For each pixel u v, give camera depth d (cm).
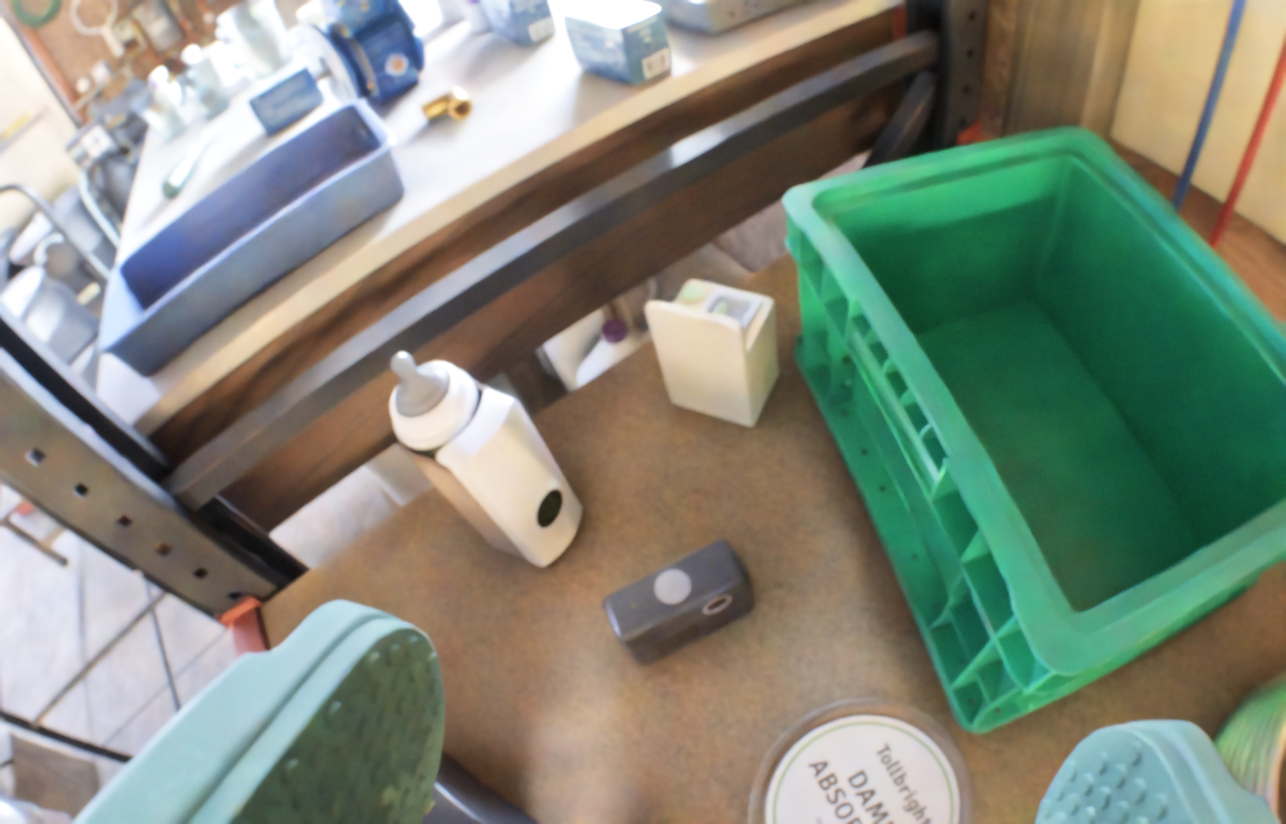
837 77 63.8
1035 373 54.8
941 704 41.7
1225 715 34.7
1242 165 64.1
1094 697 38.8
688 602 42.8
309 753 5.4
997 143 46.6
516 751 45.8
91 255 226.1
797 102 61.9
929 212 48.5
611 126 62.4
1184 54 68.6
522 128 62.4
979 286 56.8
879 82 66.0
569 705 47.3
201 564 51.4
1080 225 48.4
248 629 56.1
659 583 43.9
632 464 58.9
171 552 48.5
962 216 49.5
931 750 29.0
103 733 153.6
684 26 70.9
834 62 73.1
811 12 67.8
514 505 46.8
